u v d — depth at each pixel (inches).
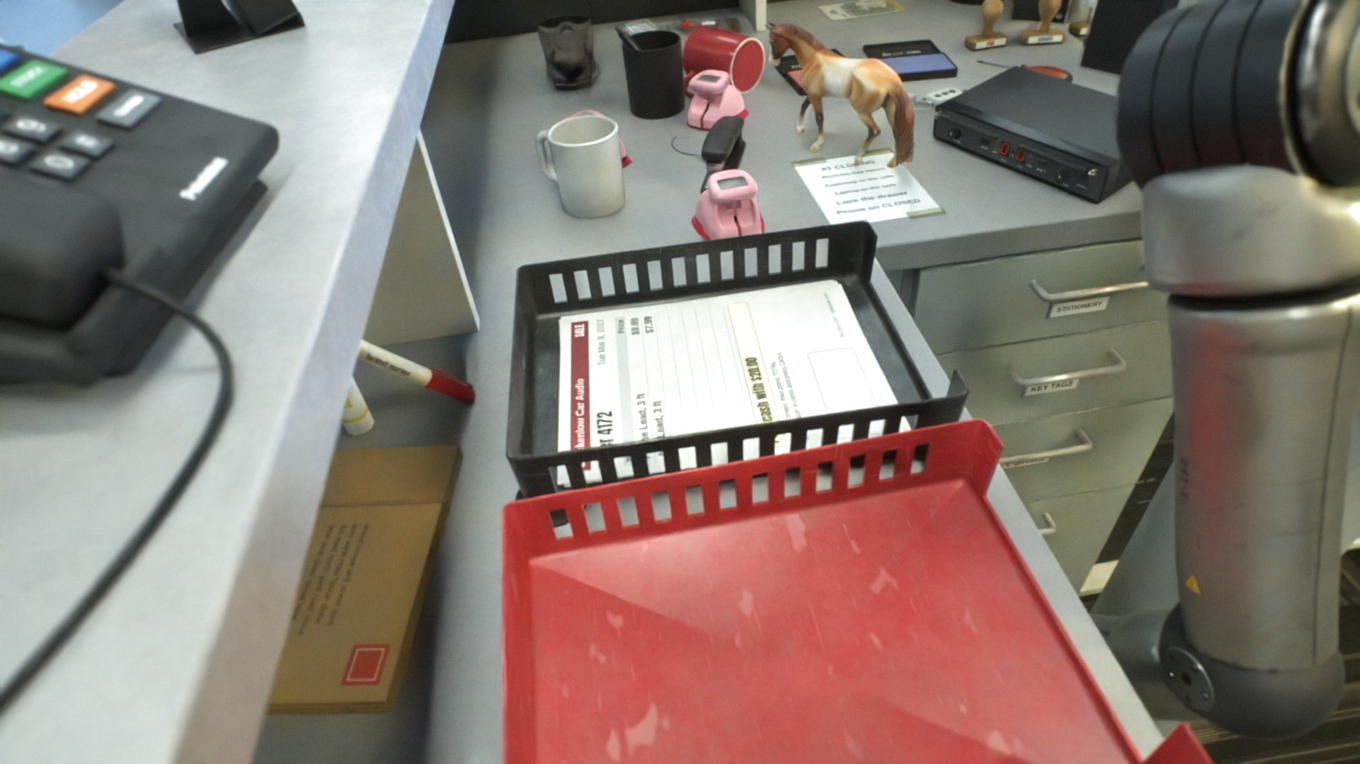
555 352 28.77
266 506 10.05
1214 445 16.66
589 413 25.78
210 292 13.59
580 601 20.83
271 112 19.73
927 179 36.57
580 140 36.48
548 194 38.19
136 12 28.06
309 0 27.48
